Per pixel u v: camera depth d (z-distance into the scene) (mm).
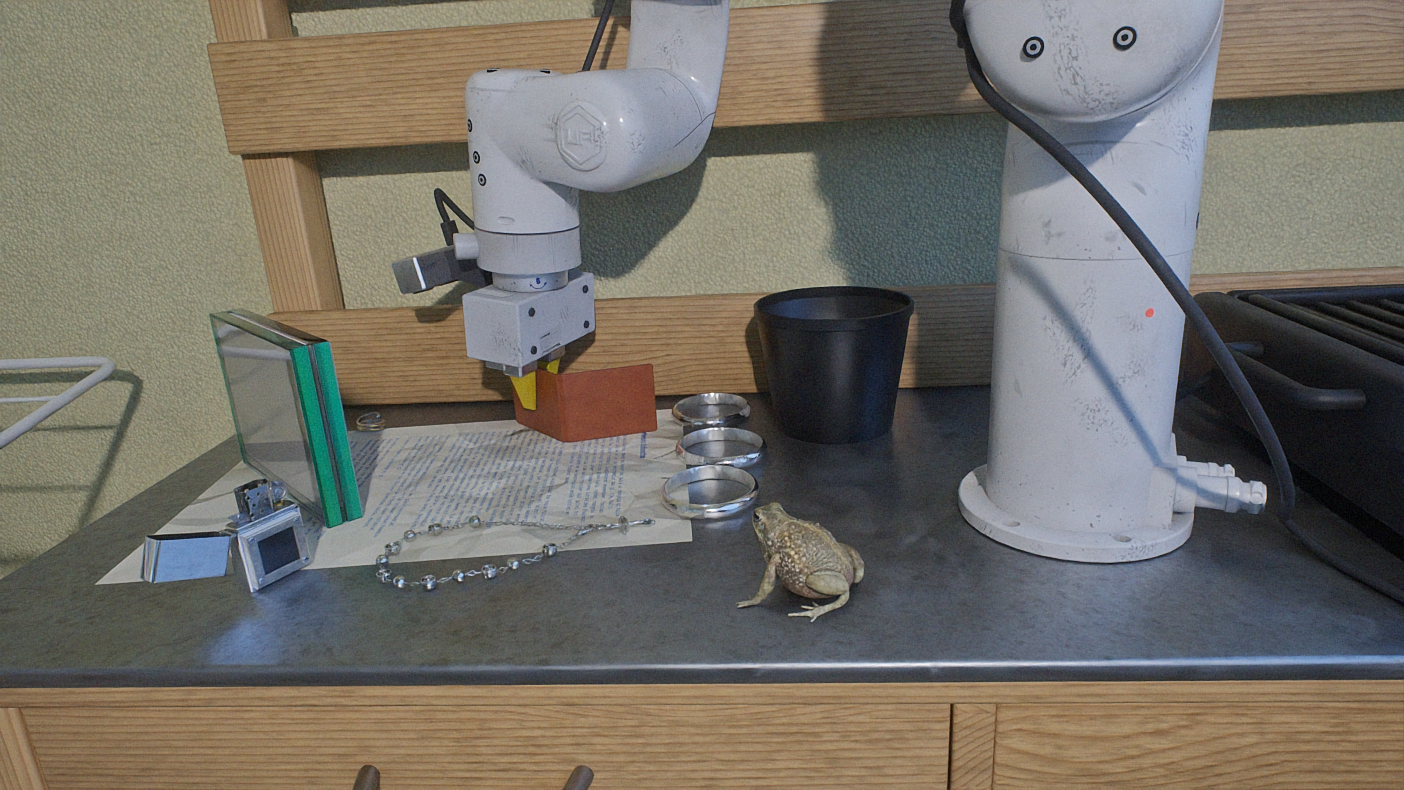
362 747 441
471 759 439
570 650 408
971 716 417
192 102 775
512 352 615
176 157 792
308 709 436
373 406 783
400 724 435
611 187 554
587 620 432
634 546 503
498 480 605
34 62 773
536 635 422
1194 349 645
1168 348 443
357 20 745
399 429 718
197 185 798
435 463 642
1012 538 474
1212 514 501
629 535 515
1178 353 453
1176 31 329
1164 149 419
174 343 848
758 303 661
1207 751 415
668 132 564
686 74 615
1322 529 478
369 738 439
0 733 453
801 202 769
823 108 675
